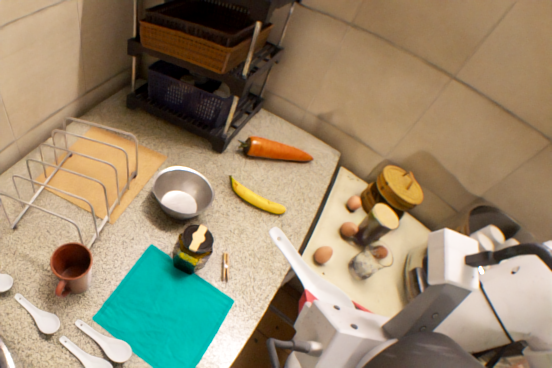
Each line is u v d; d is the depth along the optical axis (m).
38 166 0.819
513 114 0.309
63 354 0.579
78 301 0.626
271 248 0.631
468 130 0.410
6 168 0.826
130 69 0.930
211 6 0.683
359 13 0.451
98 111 0.913
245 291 0.593
